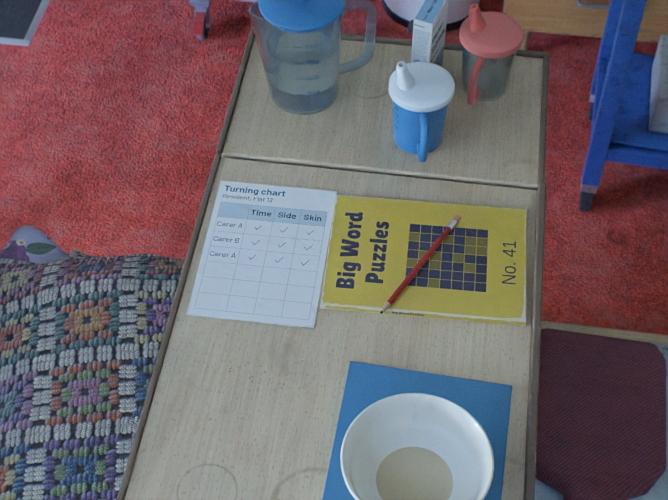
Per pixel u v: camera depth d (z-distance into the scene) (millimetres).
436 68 1461
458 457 1201
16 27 3111
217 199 1454
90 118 2896
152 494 1200
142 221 2682
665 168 2532
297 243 1408
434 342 1317
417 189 1465
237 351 1312
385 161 1496
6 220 2687
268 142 1519
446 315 1332
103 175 2774
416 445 1218
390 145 1513
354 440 1187
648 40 2849
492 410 1258
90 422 1483
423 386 1278
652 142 2524
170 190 2742
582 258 2602
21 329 1597
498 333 1324
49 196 2733
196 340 1322
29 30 3102
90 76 2993
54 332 1579
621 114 2579
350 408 1261
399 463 1206
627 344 1663
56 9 3163
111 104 2927
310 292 1361
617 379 1622
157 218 2687
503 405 1262
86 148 2831
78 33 3100
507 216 1425
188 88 2962
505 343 1316
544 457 1549
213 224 1428
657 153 2519
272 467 1219
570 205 2702
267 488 1204
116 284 1622
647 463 1540
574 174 2763
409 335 1324
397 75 1433
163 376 1291
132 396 1507
